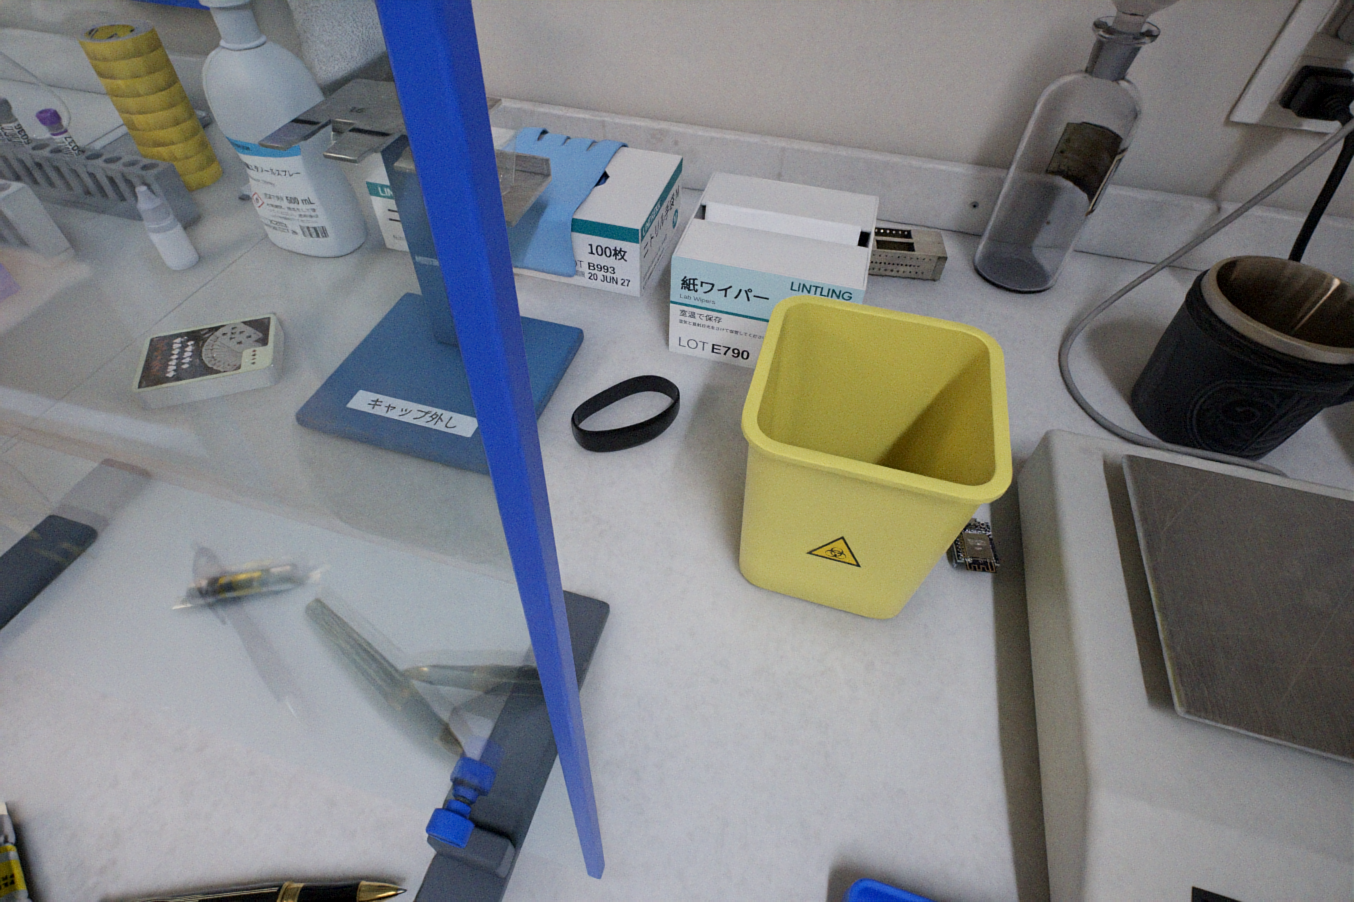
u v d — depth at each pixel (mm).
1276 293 438
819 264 448
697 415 470
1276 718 263
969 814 305
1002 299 562
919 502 282
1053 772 292
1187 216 563
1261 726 261
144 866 288
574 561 391
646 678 345
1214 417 423
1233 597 298
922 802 308
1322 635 286
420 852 293
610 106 666
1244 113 515
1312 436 462
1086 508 349
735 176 528
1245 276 437
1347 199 540
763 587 373
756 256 454
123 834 296
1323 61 479
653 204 536
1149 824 254
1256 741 272
